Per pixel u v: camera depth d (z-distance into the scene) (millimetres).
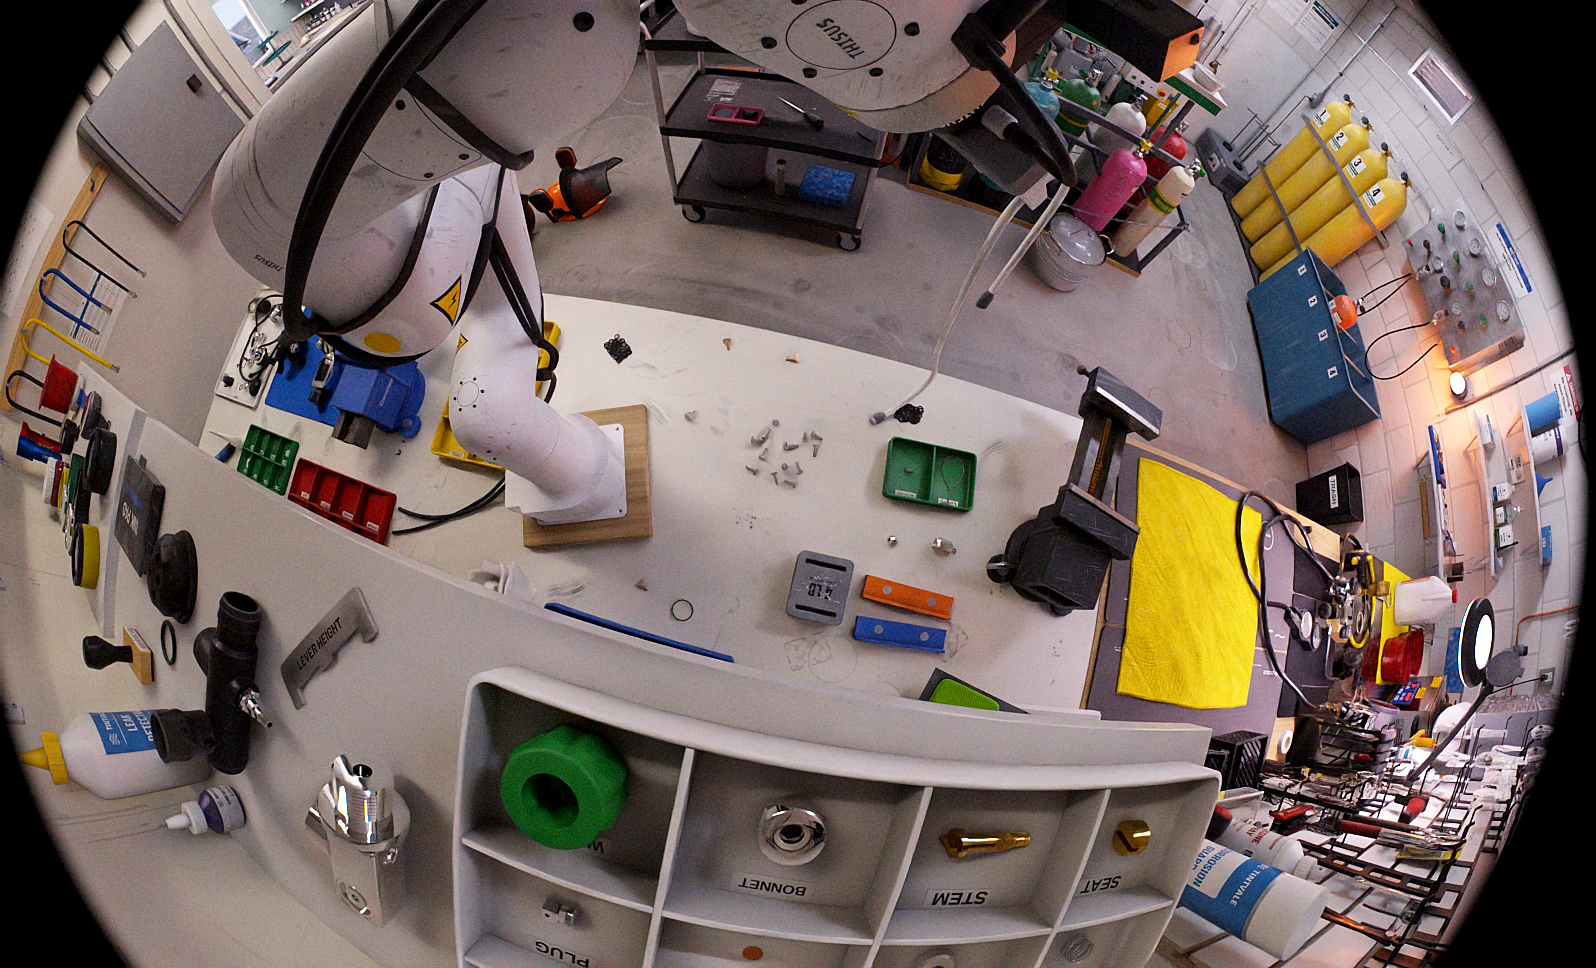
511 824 135
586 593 600
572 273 1725
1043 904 126
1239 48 1258
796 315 1713
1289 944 93
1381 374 1145
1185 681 588
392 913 109
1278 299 1642
